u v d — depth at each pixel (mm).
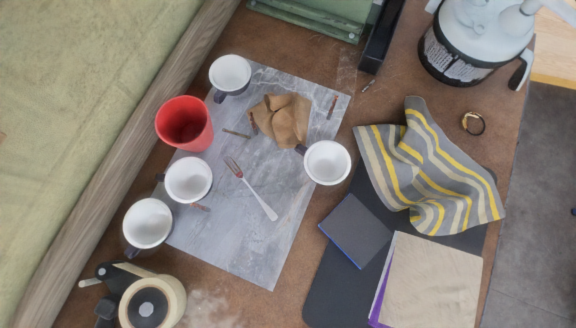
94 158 493
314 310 507
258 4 695
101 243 544
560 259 1345
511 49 516
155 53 537
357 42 668
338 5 629
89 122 452
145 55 514
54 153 412
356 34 670
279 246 542
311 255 539
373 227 536
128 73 492
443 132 612
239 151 597
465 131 612
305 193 572
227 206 564
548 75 1125
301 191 573
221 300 516
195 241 544
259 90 638
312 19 681
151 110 544
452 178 571
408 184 568
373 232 533
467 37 523
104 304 471
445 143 600
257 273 528
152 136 580
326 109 625
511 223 1396
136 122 519
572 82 1123
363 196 567
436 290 513
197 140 509
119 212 561
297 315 509
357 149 600
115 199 543
